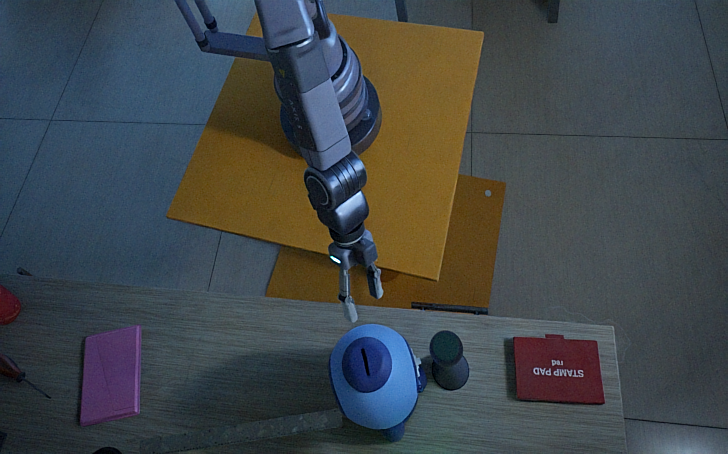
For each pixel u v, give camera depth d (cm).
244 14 280.6
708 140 212.7
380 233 123.7
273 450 102.8
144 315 119.3
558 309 189.8
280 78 79.4
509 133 226.3
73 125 260.1
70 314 121.7
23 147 257.7
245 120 144.2
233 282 210.9
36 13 303.0
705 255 191.8
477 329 108.5
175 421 107.7
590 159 215.7
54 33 293.1
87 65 278.1
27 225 236.2
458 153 130.9
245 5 283.7
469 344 107.3
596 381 99.7
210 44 133.8
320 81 79.1
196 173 138.2
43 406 112.5
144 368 113.6
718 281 187.0
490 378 103.8
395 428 97.0
